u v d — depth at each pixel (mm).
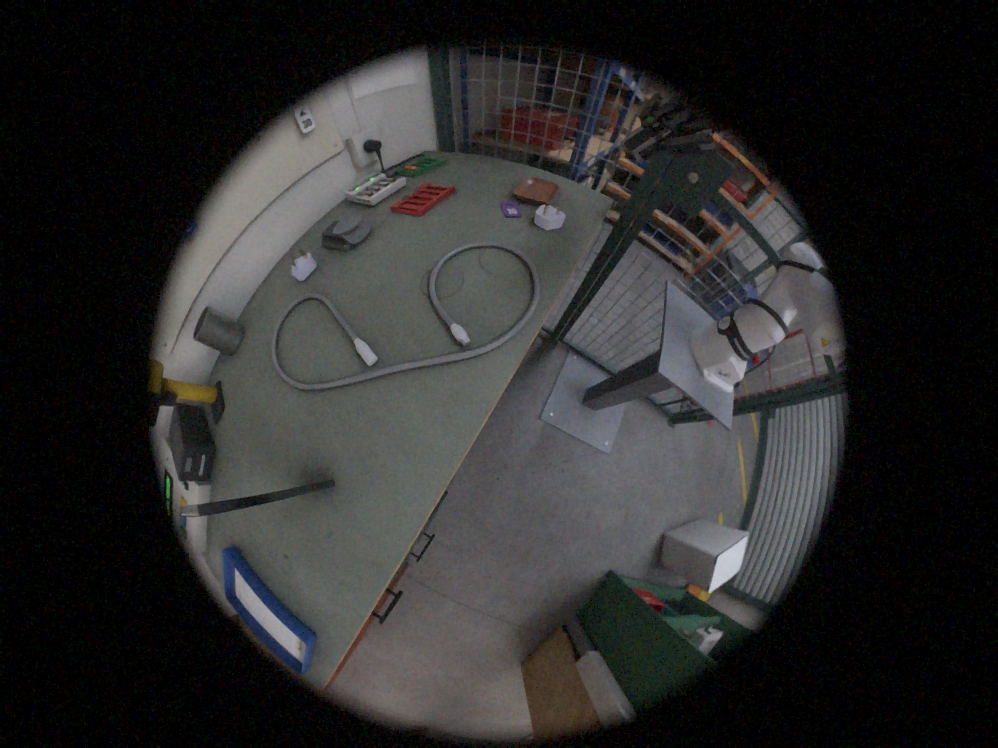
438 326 243
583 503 1033
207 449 155
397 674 627
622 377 784
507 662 738
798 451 664
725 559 525
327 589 157
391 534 187
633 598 648
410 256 268
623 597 703
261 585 127
